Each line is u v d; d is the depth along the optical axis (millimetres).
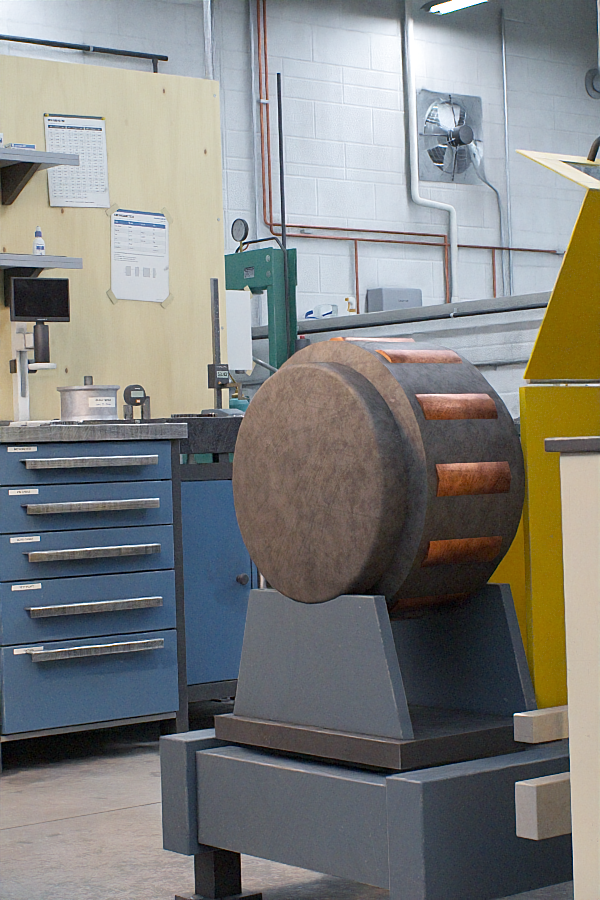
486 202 10536
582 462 2506
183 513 5210
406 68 10175
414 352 3040
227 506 5307
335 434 2972
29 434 4679
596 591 2491
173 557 4964
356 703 2954
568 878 2920
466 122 10505
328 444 2987
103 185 5697
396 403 2938
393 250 10083
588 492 2499
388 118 10083
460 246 10356
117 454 4860
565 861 2917
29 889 3420
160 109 5840
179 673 4989
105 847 3770
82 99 5659
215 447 5258
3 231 5476
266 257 8345
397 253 10100
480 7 10543
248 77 9488
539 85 10830
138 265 5771
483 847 2805
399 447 2917
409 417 2919
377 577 2966
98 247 5683
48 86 5585
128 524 4877
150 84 5818
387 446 2902
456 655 3177
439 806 2751
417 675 3255
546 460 3141
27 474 4690
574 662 2525
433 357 3050
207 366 5736
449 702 3193
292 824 3001
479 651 3133
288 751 3338
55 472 4741
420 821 2731
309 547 3030
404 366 2990
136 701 4879
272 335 8342
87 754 4969
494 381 7855
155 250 5813
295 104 9678
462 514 2950
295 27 9690
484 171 10531
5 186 5451
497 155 10600
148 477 4920
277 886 3382
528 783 2688
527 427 3114
